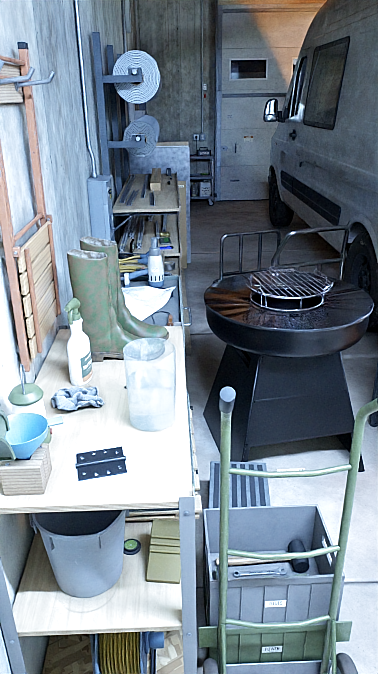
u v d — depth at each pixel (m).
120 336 1.736
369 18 3.917
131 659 1.450
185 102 8.830
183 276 5.254
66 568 1.324
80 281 1.625
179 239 3.788
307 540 1.863
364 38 4.012
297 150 5.830
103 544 1.304
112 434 1.371
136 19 7.388
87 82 2.941
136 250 3.595
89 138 2.805
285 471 1.305
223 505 1.357
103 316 1.691
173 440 1.342
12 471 1.137
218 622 1.556
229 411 1.125
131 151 3.651
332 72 8.641
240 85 8.680
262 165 9.222
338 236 4.562
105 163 3.305
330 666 1.681
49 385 1.613
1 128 1.405
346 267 4.369
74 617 1.330
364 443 2.822
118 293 1.829
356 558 2.124
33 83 1.473
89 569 1.325
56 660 1.657
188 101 8.825
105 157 3.290
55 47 2.118
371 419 2.949
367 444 2.814
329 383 2.480
